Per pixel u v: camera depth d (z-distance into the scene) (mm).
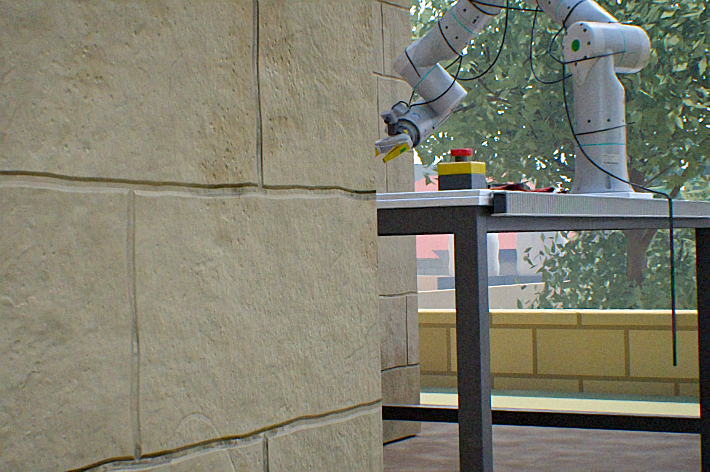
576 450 4895
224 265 1503
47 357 1256
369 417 1777
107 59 1339
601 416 4090
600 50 3288
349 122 1749
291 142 1628
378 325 1803
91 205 1314
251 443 1540
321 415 1673
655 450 4850
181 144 1440
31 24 1248
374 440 1787
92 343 1311
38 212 1250
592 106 3304
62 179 1279
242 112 1540
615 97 3305
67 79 1289
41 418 1248
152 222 1395
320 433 1670
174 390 1420
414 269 5358
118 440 1341
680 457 4687
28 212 1239
